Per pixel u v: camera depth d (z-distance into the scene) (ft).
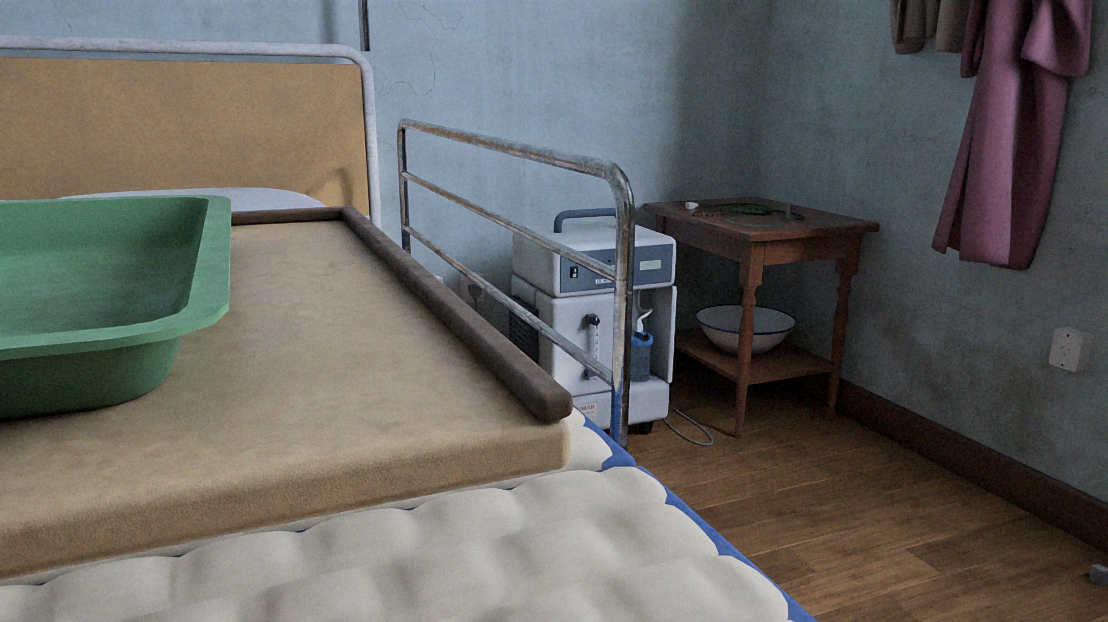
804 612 1.909
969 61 5.695
